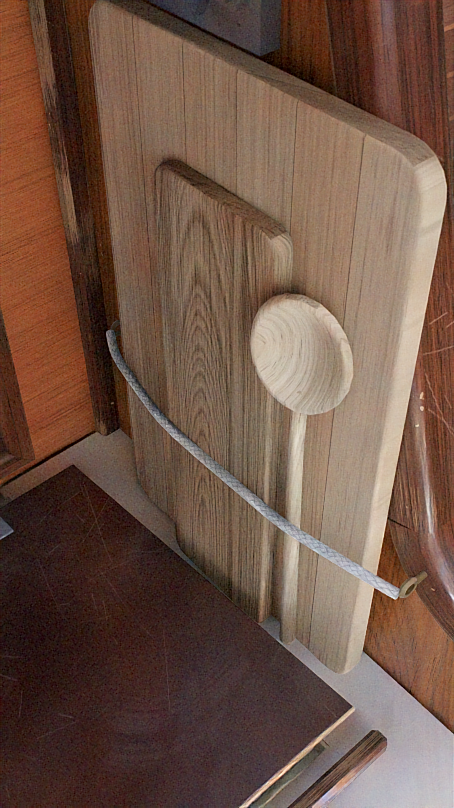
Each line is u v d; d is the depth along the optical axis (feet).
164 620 2.149
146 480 2.494
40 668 2.081
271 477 1.880
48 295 2.324
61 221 2.225
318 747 2.081
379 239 1.358
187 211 1.637
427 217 1.279
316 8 1.369
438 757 2.034
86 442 2.699
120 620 2.161
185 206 1.634
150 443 2.356
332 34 1.314
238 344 1.713
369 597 1.942
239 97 1.452
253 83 1.411
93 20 1.663
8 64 1.913
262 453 1.835
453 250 1.497
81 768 1.886
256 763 1.857
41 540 2.381
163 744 1.909
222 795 1.813
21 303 2.280
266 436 1.793
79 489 2.512
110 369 2.548
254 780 1.830
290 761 1.855
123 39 1.619
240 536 2.093
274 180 1.481
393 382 1.492
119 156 1.814
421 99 1.338
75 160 2.088
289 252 1.513
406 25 1.273
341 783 1.958
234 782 1.831
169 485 2.389
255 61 1.439
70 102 1.997
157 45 1.552
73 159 2.083
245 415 1.817
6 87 1.938
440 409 1.617
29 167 2.081
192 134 1.593
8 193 2.082
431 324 1.523
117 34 1.626
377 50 1.273
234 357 1.746
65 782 1.867
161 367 2.105
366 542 1.783
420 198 1.261
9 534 2.409
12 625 2.181
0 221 2.108
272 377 1.646
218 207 1.558
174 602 2.186
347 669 2.108
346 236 1.411
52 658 2.098
